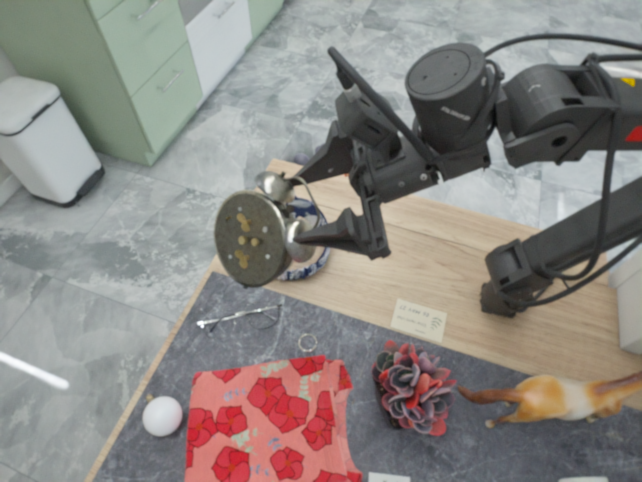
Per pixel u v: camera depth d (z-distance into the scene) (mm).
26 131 1438
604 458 543
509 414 576
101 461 546
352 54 2401
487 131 335
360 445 556
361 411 581
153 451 552
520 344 636
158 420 527
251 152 1937
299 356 626
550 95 317
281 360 605
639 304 614
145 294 1516
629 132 335
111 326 1445
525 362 620
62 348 1399
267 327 651
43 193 1705
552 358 623
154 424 527
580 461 541
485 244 742
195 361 622
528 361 621
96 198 1782
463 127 317
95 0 1261
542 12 2693
